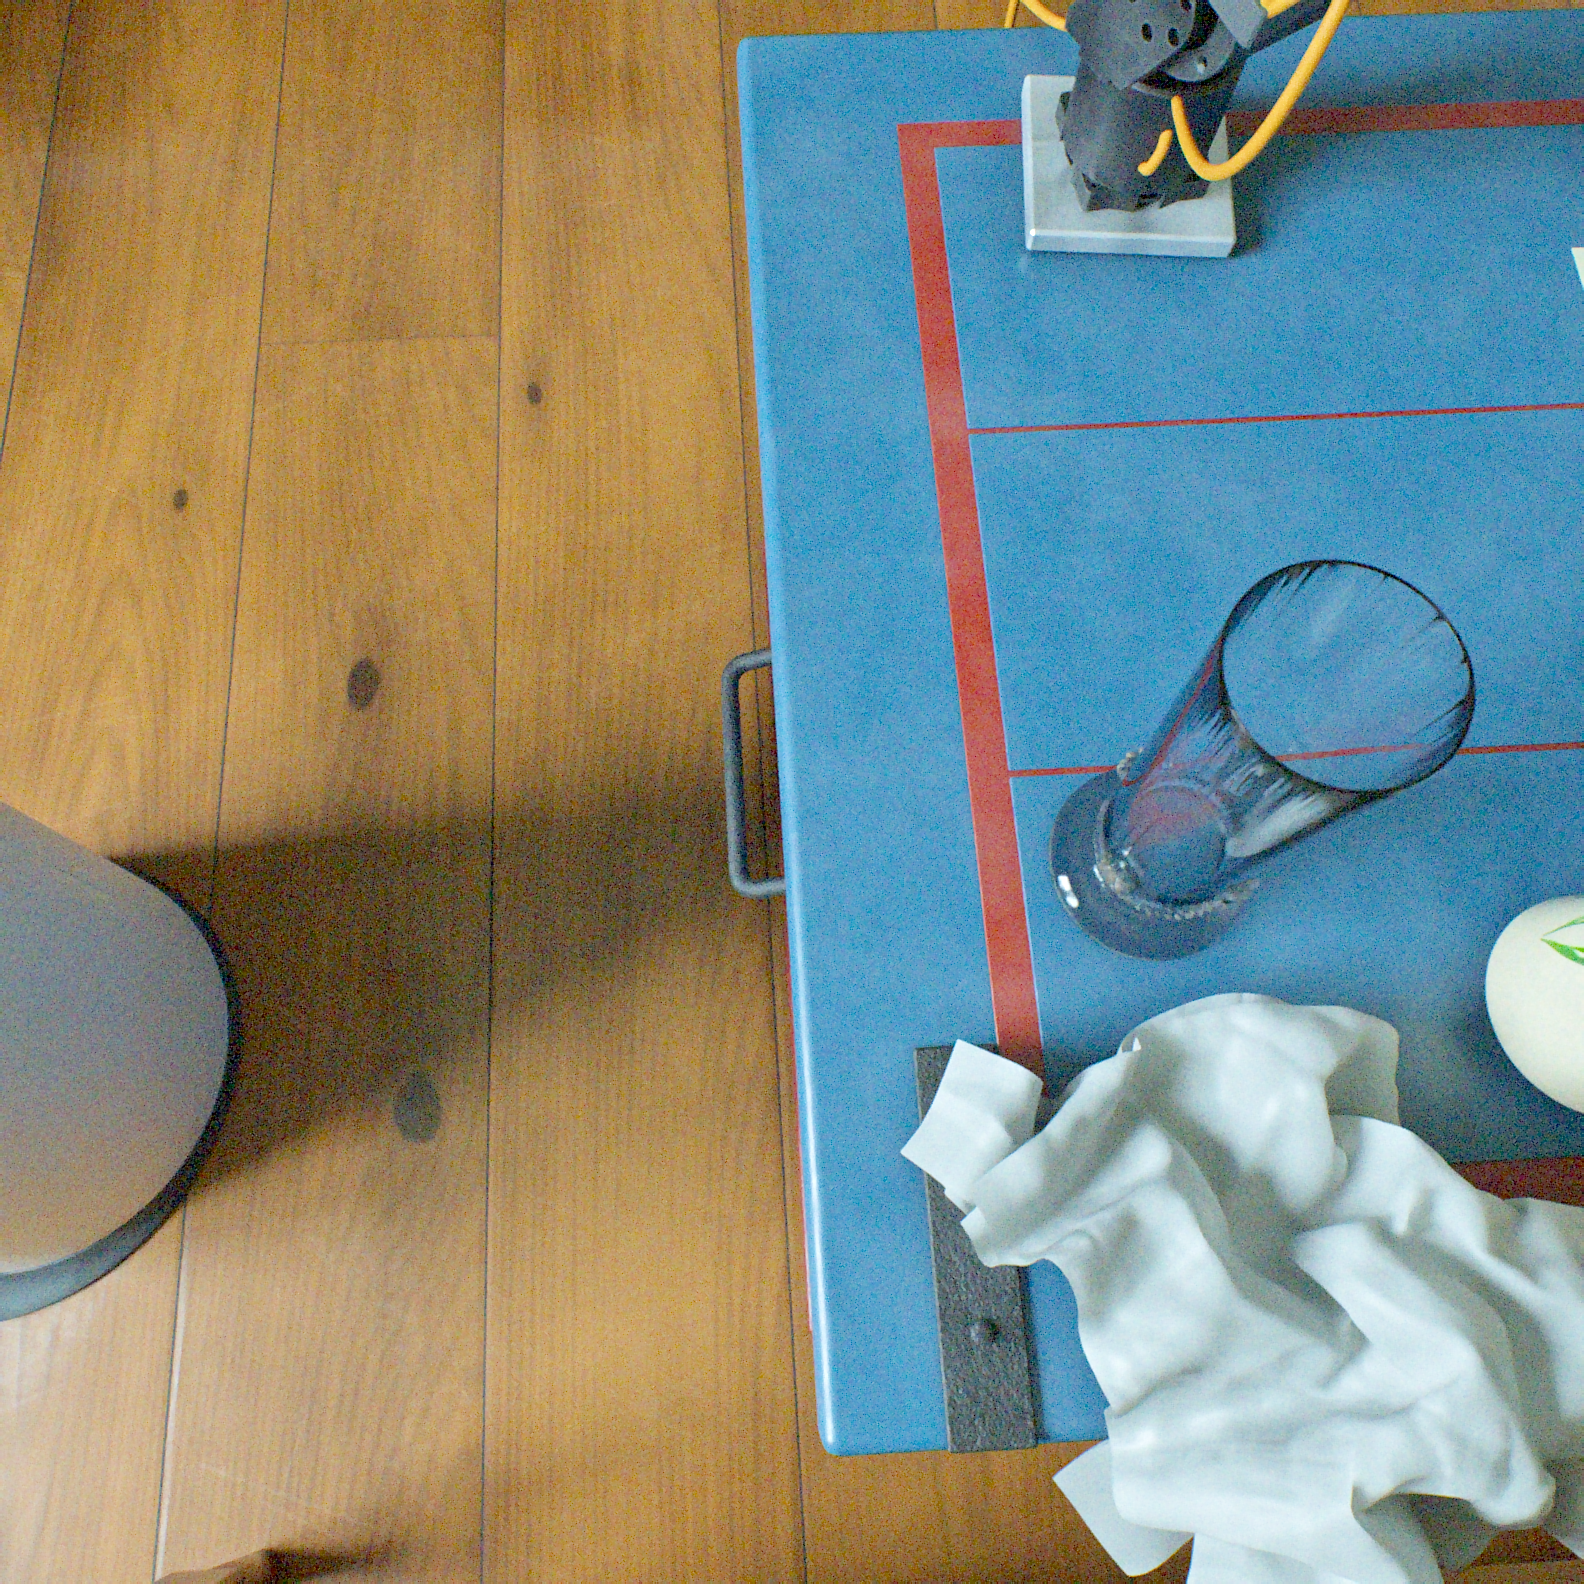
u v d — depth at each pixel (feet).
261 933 3.297
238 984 3.254
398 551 3.650
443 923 3.310
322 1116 3.154
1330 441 1.680
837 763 1.538
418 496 3.707
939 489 1.655
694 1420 2.947
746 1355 2.992
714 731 3.485
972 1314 1.338
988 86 1.874
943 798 1.526
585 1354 2.989
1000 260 1.766
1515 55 1.903
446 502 3.701
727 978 3.272
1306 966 1.459
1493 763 1.539
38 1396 2.950
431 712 3.495
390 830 3.387
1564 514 1.648
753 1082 3.190
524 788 3.428
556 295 3.934
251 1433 2.930
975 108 1.861
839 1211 1.376
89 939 2.543
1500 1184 1.388
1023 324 1.733
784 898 2.939
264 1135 3.138
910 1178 1.388
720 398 3.822
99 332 3.874
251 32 4.256
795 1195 3.106
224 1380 2.964
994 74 1.881
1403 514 1.646
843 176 1.819
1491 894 1.488
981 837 1.507
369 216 4.022
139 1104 2.751
